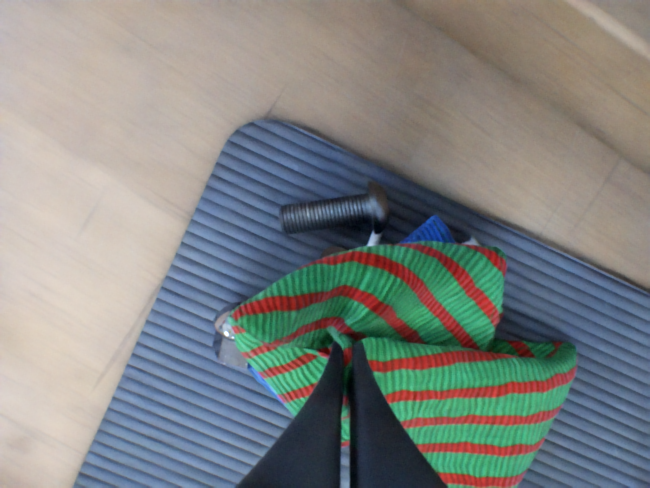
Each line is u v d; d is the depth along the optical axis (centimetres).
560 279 22.2
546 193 22.3
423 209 21.6
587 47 16.3
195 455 21.9
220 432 21.9
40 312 21.4
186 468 21.9
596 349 22.6
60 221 21.2
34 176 20.9
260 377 19.8
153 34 20.8
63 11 20.5
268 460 11.5
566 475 23.0
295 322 16.9
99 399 21.9
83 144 21.0
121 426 21.6
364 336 19.0
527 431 20.6
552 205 22.4
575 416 22.8
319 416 13.3
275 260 21.4
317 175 21.2
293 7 21.0
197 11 20.8
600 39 15.6
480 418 20.2
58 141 20.9
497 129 21.9
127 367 21.4
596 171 22.4
